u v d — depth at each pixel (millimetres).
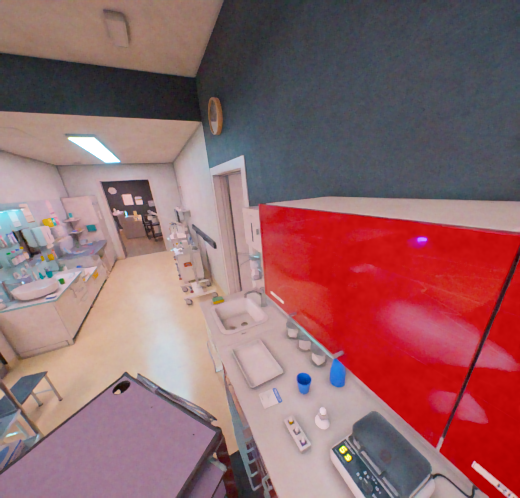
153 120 2239
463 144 494
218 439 707
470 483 650
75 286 3033
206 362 2238
